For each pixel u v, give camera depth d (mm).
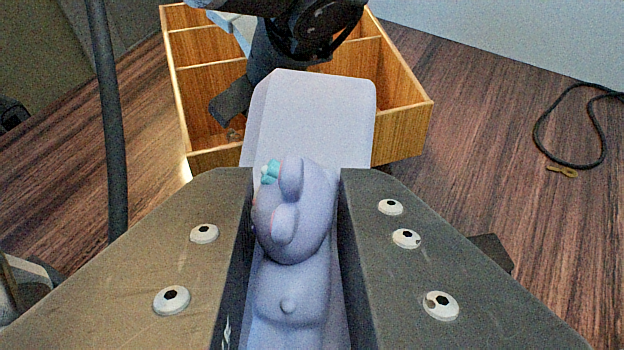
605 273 512
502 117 701
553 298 487
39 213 534
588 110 718
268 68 330
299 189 81
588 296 491
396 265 72
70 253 499
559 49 762
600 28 703
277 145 122
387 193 96
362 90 129
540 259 521
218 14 351
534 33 764
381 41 580
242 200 91
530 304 65
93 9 124
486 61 812
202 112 558
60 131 634
